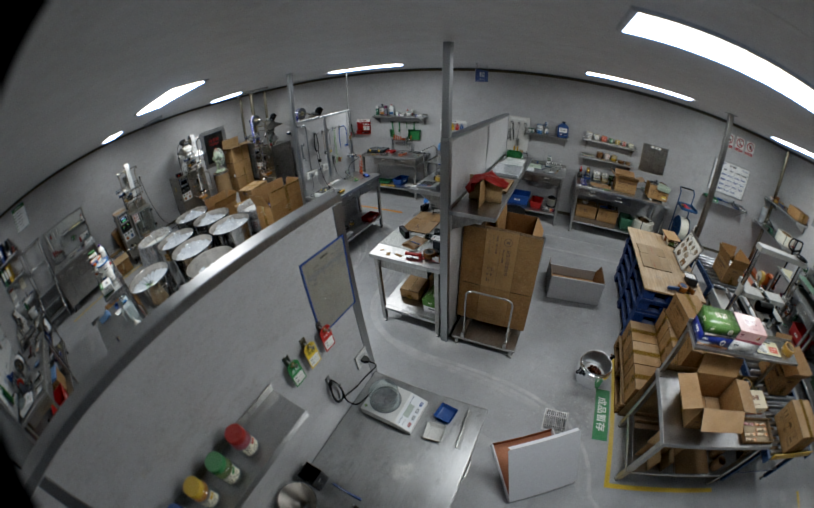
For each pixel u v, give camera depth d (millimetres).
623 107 3894
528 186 5215
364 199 5537
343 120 3711
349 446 1111
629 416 1835
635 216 4469
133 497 252
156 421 389
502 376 2436
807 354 1911
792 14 119
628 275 2990
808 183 2346
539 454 1532
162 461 378
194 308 514
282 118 6189
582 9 553
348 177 3982
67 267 2000
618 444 1827
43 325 1043
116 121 1159
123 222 3098
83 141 1043
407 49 1767
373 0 572
